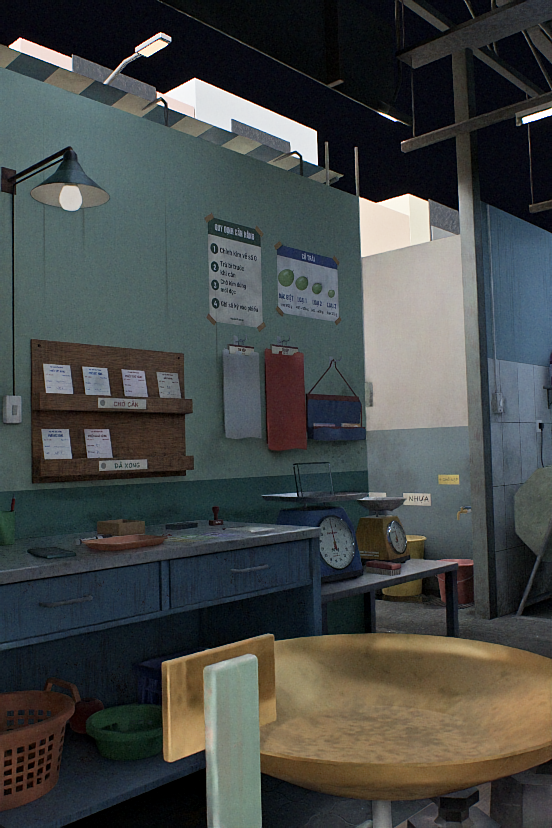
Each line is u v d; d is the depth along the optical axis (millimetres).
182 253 2956
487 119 4065
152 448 2784
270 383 3219
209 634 2865
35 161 2513
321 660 481
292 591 2589
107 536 2282
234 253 3159
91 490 2600
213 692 270
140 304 2796
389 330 6035
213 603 2187
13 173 2447
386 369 6047
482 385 4733
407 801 2277
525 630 4359
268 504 3222
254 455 3180
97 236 2676
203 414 2989
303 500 2866
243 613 2745
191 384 2952
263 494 3204
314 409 3453
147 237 2836
